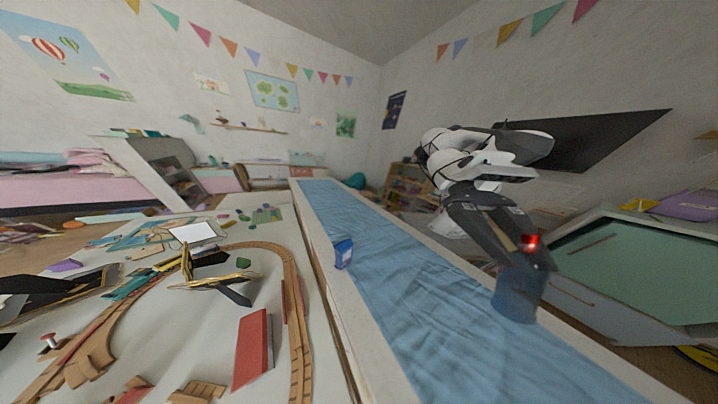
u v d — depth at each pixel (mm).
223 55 1501
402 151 2194
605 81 797
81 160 1153
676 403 157
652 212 682
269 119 2014
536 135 239
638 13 695
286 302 364
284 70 1763
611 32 755
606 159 845
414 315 218
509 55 1070
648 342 644
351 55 1939
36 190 1055
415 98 1806
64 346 264
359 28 1513
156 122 1603
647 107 724
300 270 474
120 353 266
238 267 438
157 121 1601
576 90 876
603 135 783
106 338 278
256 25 1468
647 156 749
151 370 251
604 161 851
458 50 1314
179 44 1356
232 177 1984
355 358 183
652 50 687
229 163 2154
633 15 704
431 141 466
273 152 2313
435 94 1588
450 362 171
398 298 241
